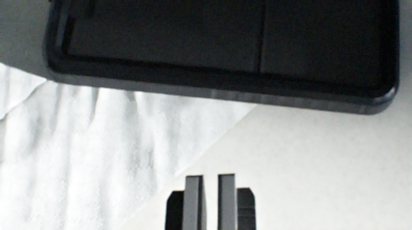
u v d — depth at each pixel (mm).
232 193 277
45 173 375
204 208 285
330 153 378
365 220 366
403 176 374
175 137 381
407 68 395
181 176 375
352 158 377
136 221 366
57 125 384
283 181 373
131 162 377
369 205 368
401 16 407
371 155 378
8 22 406
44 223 365
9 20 406
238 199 280
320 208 368
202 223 271
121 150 379
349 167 376
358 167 376
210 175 375
